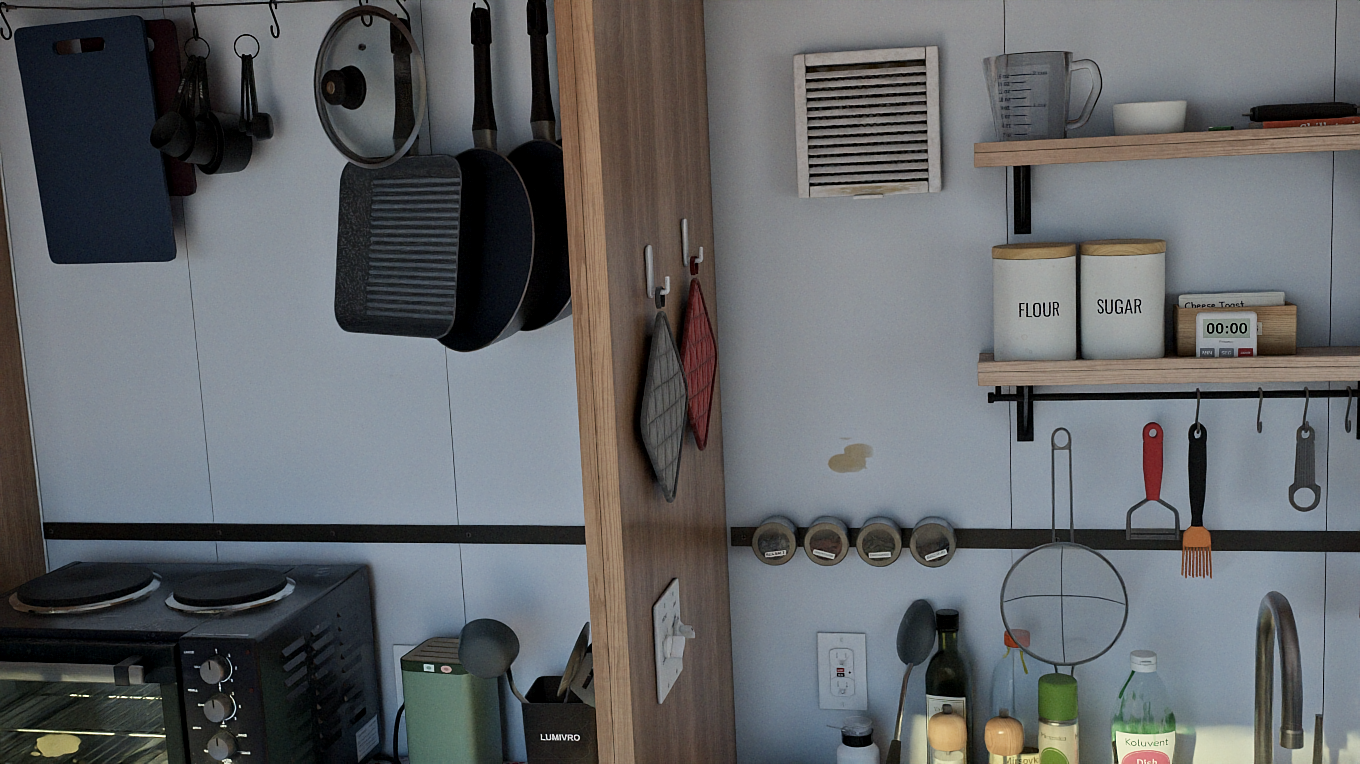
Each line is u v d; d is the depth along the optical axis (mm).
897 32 1936
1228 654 1971
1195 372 1755
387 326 2074
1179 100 1875
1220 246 1892
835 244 1998
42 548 2339
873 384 2017
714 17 1985
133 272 2234
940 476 2017
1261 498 1930
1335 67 1830
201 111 2077
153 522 2295
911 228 1973
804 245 2007
